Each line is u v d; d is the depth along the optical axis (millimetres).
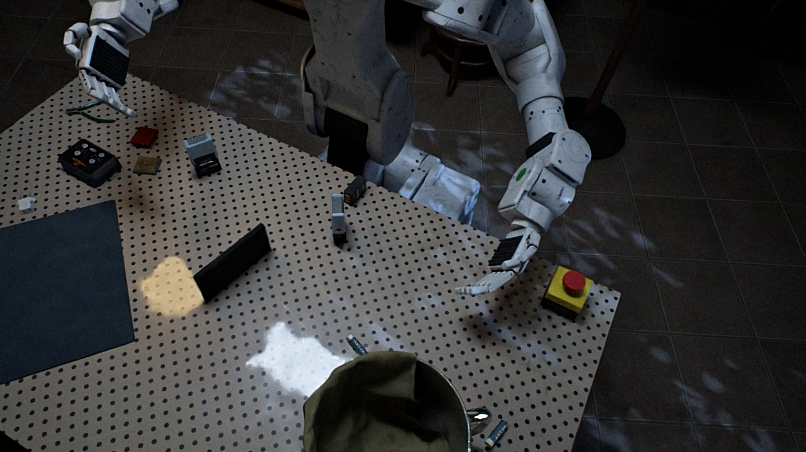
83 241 1072
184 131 1253
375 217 1137
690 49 2763
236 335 977
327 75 1111
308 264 1066
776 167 2325
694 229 2122
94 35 924
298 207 1144
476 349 981
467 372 956
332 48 1031
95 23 952
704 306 1931
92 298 1003
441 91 2513
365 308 1018
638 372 1782
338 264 1069
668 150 2357
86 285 1018
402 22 2797
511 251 918
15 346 947
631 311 1908
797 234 2128
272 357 957
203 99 2418
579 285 974
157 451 862
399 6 2874
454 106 2460
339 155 1307
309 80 1160
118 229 1091
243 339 973
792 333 1886
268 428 889
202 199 1145
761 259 2055
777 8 2597
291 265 1064
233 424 890
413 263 1077
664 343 1844
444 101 2476
